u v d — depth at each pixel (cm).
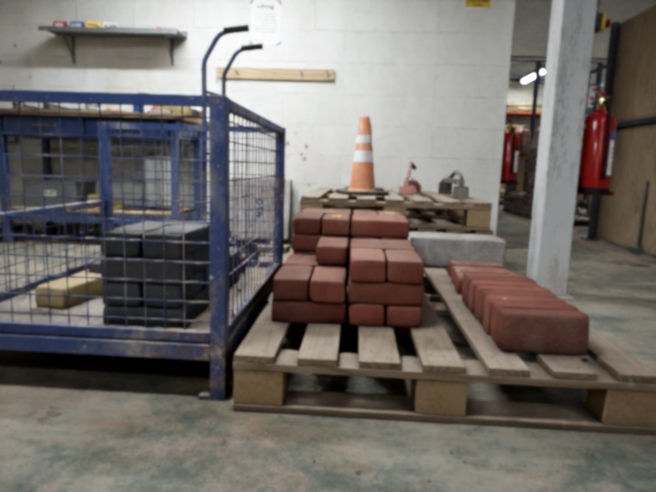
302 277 148.3
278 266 216.4
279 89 382.5
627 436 118.5
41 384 135.4
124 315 134.6
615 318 216.1
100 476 97.1
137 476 97.5
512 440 115.1
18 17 385.3
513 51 1084.7
